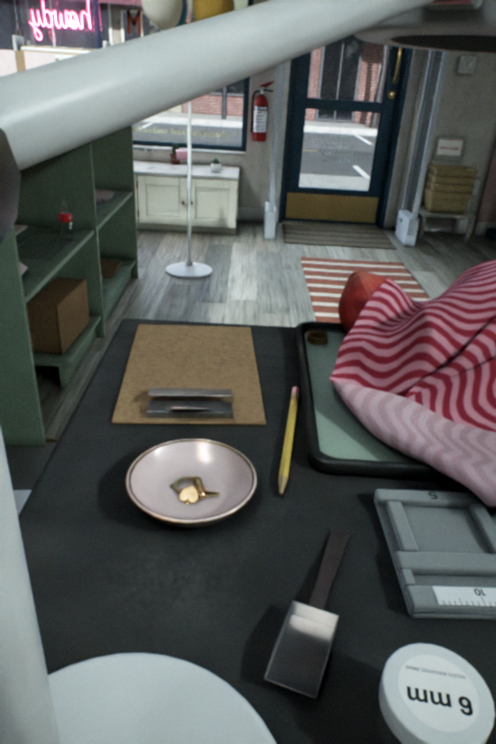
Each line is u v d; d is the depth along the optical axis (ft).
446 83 14.476
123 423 1.467
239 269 12.152
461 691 0.766
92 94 0.293
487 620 0.992
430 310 1.580
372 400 1.473
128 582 1.021
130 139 10.030
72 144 0.299
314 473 1.332
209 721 0.735
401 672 0.785
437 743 0.704
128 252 11.014
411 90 14.511
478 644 0.948
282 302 10.538
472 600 0.987
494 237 15.718
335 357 1.859
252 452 1.392
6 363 5.690
